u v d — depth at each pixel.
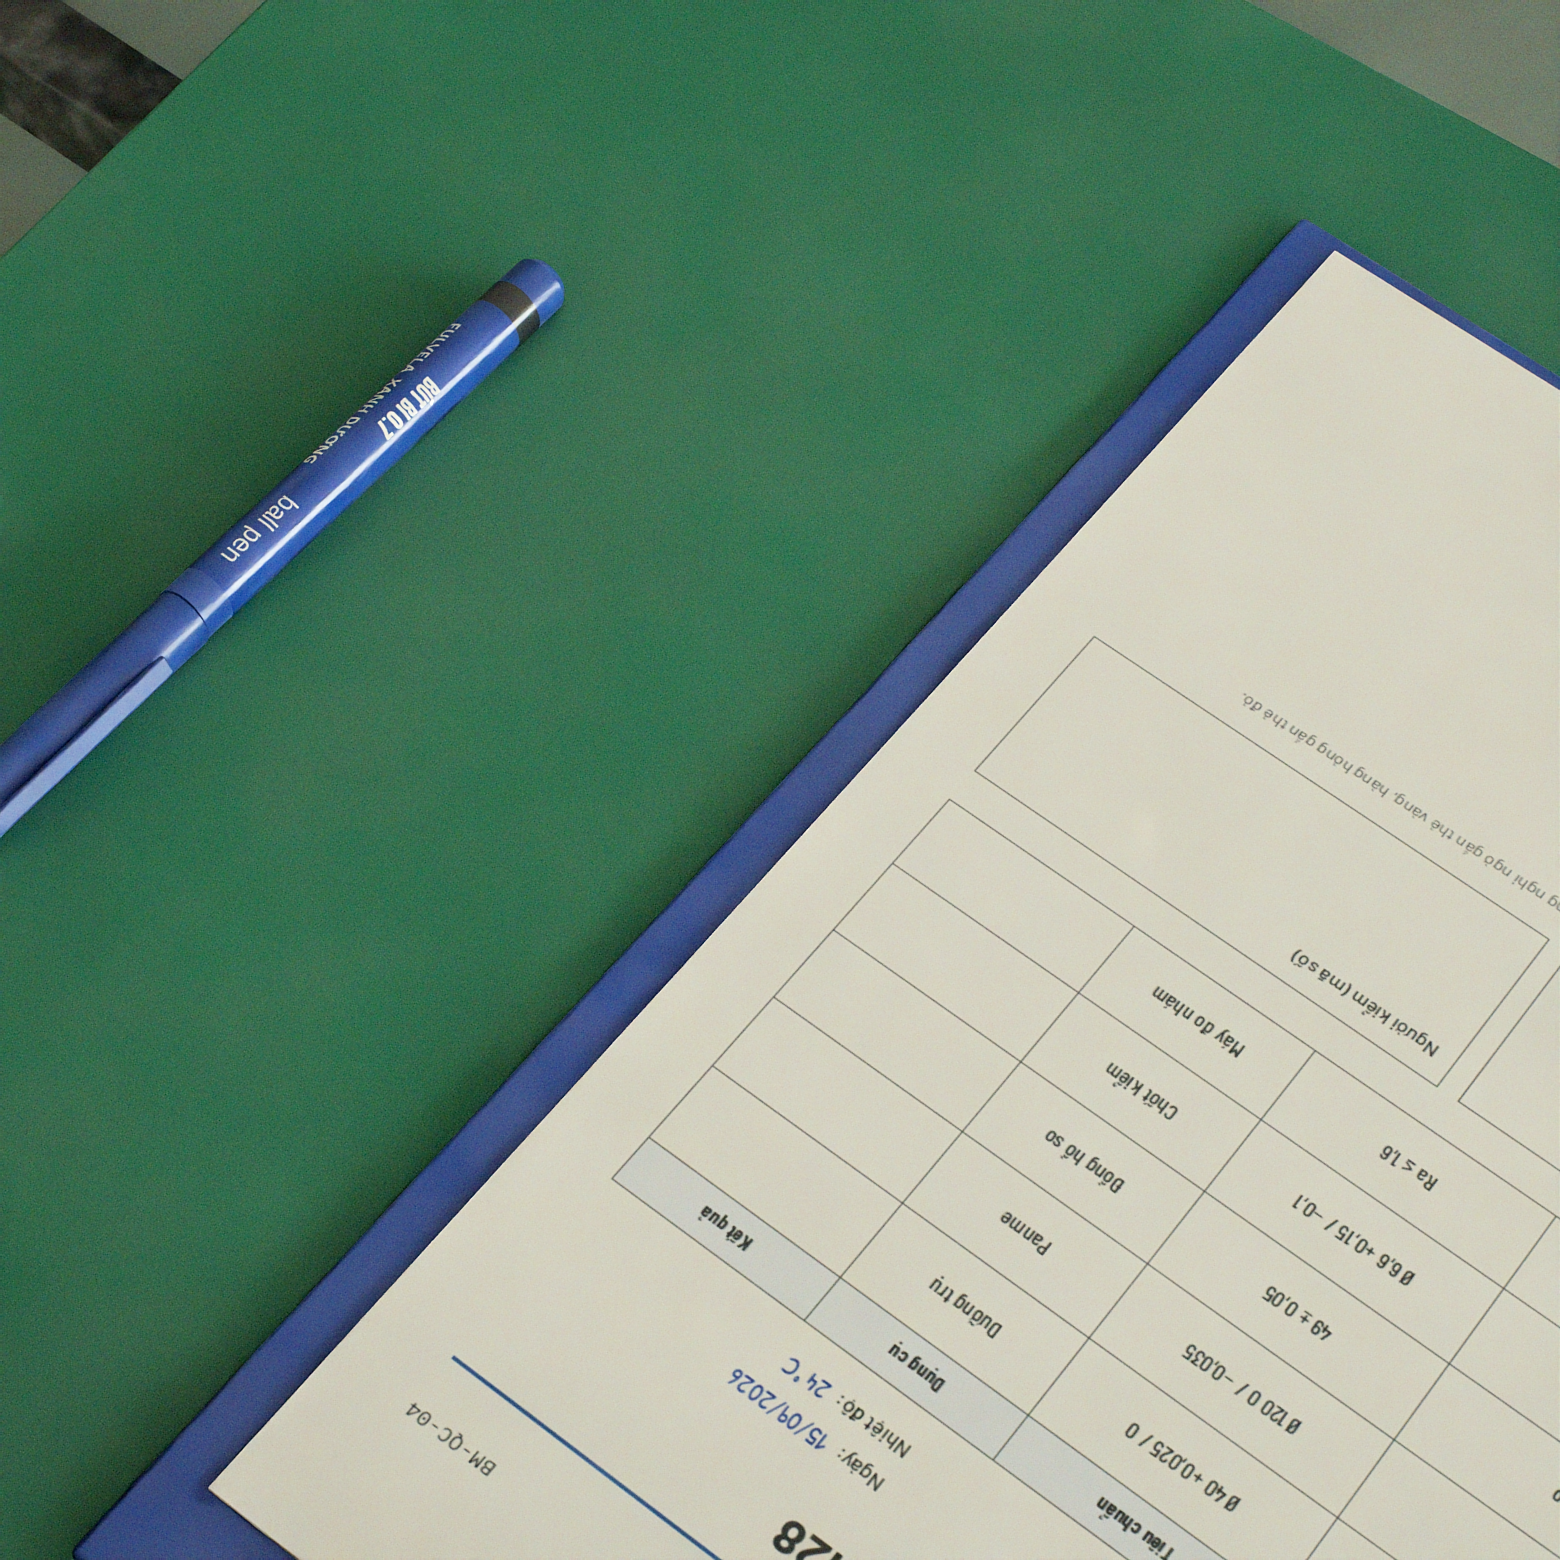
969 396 0.684
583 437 0.672
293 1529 0.561
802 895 0.623
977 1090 0.608
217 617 0.637
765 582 0.659
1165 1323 0.590
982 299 0.695
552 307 0.678
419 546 0.657
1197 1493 0.576
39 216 1.773
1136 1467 0.577
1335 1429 0.583
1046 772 0.640
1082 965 0.621
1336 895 0.632
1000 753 0.641
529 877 0.625
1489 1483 0.581
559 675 0.646
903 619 0.658
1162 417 0.681
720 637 0.652
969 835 0.632
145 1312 0.580
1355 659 0.657
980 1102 0.607
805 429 0.677
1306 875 0.634
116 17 1.839
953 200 0.707
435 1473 0.567
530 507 0.663
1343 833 0.639
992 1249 0.594
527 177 0.701
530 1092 0.602
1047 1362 0.585
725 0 0.727
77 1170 0.591
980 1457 0.576
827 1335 0.584
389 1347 0.577
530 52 0.716
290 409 0.669
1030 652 0.652
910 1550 0.567
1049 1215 0.598
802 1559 0.565
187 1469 0.565
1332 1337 0.591
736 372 0.682
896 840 0.630
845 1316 0.586
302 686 0.640
